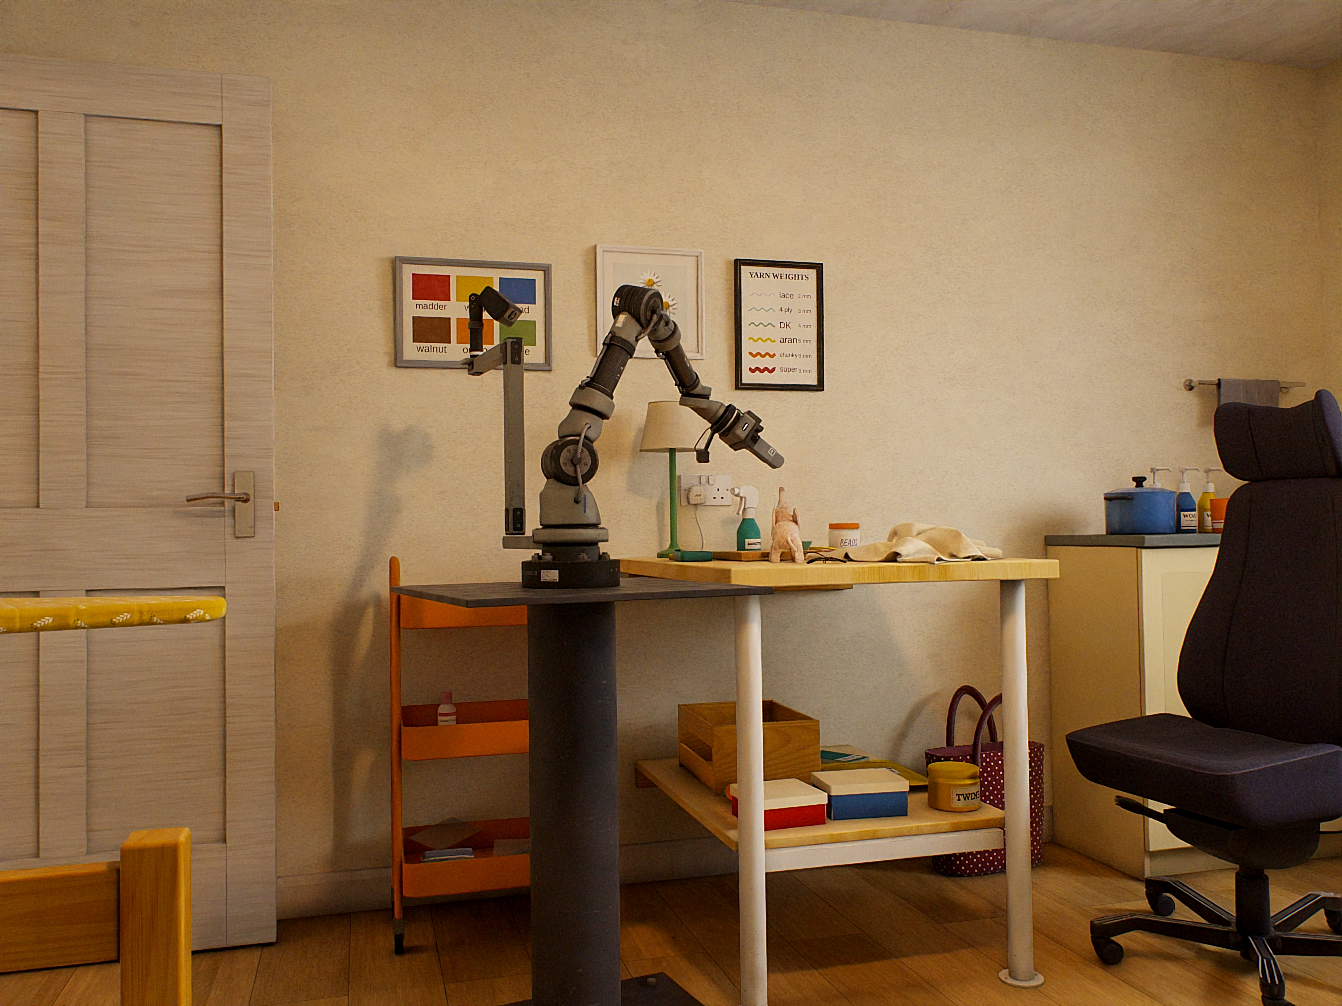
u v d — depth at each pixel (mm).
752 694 2127
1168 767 2165
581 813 1849
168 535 2508
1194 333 3490
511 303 2359
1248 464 2517
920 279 3242
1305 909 2436
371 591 2809
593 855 1855
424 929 2631
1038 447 3331
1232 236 3538
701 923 2642
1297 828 2286
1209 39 3403
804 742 2603
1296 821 2105
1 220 2448
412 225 2861
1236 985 2246
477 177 2908
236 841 2528
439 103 2887
